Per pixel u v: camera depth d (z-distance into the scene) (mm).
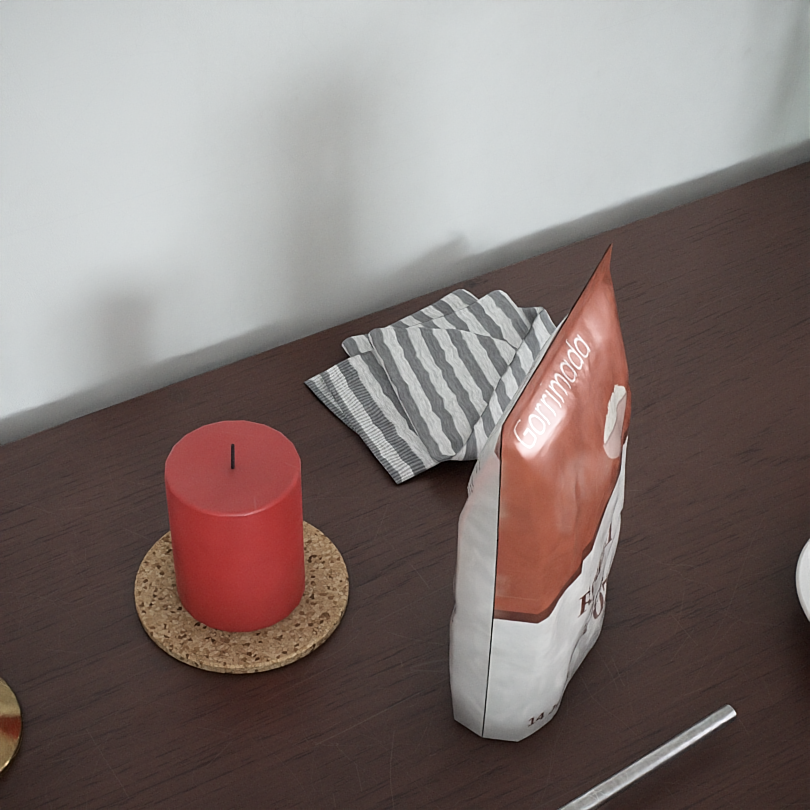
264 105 910
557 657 770
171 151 898
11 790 770
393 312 1008
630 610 852
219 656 820
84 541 878
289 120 924
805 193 1097
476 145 1003
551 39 982
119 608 847
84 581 859
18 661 823
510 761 787
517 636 749
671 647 836
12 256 887
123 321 950
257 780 778
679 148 1091
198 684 816
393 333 967
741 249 1055
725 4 1034
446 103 972
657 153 1083
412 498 903
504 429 668
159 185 907
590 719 805
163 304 957
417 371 946
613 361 748
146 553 873
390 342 960
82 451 924
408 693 814
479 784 778
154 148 891
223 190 931
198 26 860
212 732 796
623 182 1084
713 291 1026
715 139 1102
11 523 886
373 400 943
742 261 1047
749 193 1096
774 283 1033
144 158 892
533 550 713
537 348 946
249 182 936
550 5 966
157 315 960
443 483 911
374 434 929
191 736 794
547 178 1048
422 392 934
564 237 1087
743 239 1062
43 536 880
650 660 830
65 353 943
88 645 831
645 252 1051
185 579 823
